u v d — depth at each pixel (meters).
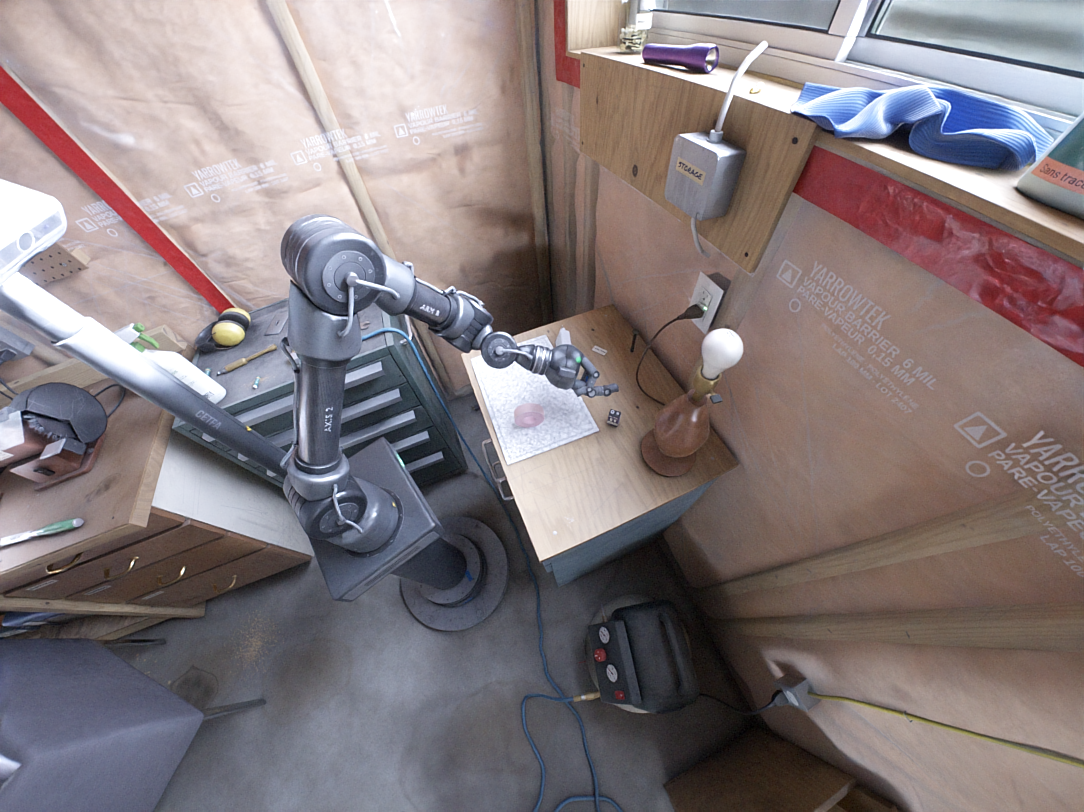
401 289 0.470
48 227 0.299
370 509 0.686
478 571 1.319
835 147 0.351
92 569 0.852
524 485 0.741
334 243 0.359
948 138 0.297
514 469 0.763
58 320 0.338
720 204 0.506
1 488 0.772
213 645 1.291
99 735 0.688
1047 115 0.295
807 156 0.383
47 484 0.757
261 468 1.082
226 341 0.954
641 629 0.983
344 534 0.650
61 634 1.134
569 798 0.998
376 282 0.426
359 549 0.709
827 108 0.340
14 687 0.703
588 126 0.786
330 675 1.230
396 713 1.158
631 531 0.898
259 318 1.060
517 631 1.308
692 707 1.126
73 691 0.776
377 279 0.425
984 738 0.385
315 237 0.356
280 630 1.324
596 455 0.771
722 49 0.569
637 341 0.957
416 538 0.760
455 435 1.665
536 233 1.364
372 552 0.741
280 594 1.407
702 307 0.666
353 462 0.875
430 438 1.352
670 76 0.508
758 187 0.454
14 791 0.550
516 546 1.501
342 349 0.443
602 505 0.707
